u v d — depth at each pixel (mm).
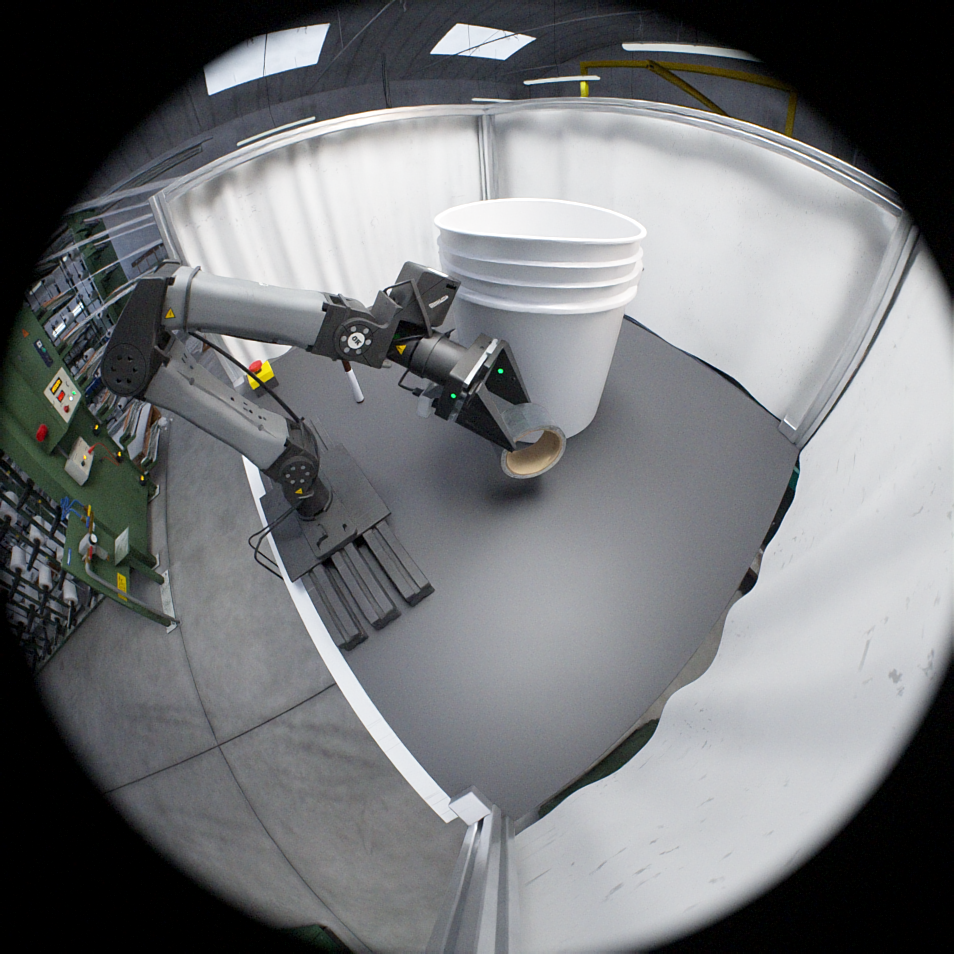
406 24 1799
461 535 520
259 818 648
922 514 95
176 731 806
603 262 334
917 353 135
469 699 382
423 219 870
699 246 560
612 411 655
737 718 193
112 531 1000
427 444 627
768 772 107
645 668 386
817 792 55
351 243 796
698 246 562
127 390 186
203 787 665
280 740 900
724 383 707
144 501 1444
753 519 496
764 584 359
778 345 548
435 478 583
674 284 687
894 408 187
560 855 169
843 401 405
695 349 758
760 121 2182
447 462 601
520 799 296
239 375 772
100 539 833
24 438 411
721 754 177
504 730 356
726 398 675
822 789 54
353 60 2513
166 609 1176
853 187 149
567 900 97
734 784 125
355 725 972
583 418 590
